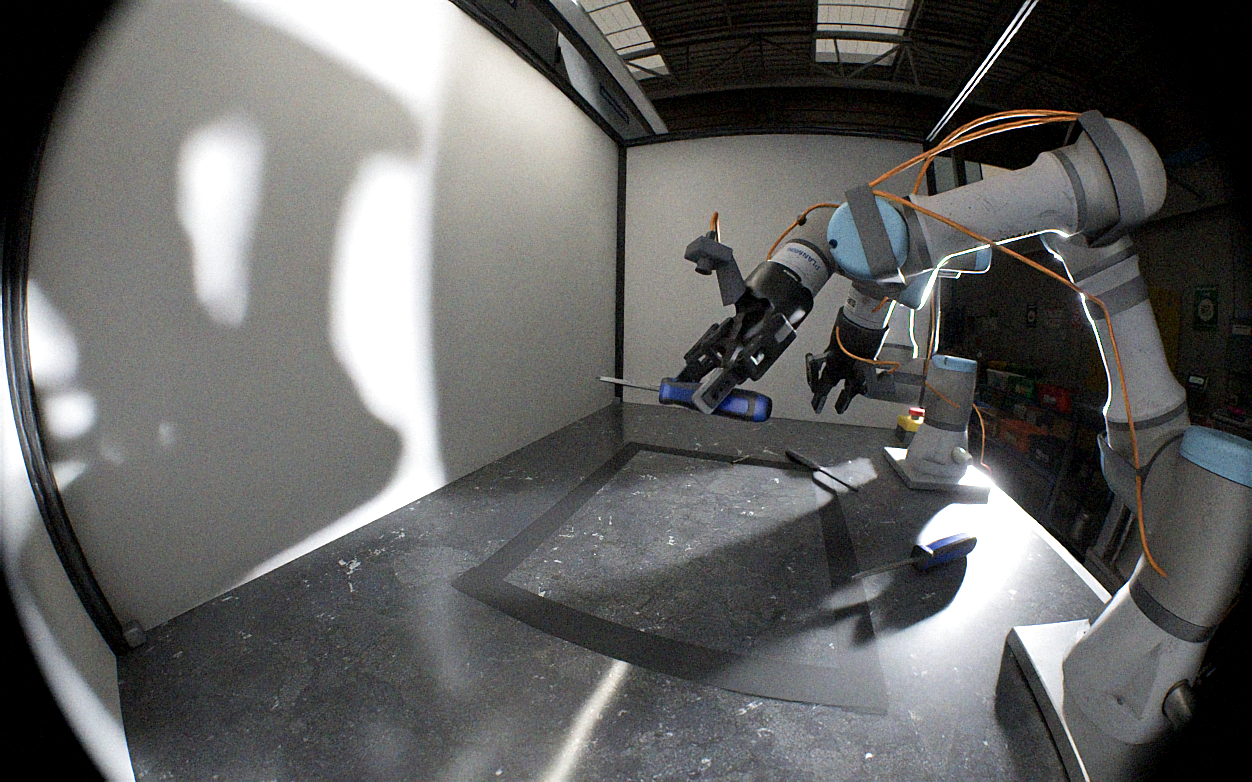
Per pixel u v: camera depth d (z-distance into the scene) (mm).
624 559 361
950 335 6241
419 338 444
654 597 302
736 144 829
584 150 769
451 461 517
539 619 268
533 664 220
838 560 335
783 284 315
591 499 493
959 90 391
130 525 110
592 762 146
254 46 134
